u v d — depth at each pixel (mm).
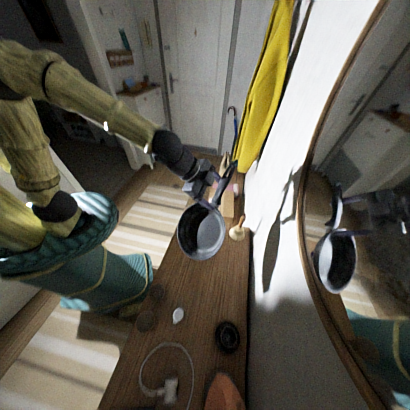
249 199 1085
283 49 620
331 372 191
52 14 1906
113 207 676
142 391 413
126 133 299
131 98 1702
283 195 468
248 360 478
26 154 344
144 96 1838
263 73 670
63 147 2732
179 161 360
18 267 494
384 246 145
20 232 495
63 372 946
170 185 2197
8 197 475
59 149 2680
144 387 418
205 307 550
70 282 673
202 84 2080
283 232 414
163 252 1507
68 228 554
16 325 1085
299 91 515
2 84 249
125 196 2000
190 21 1685
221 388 333
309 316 250
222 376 384
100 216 631
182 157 365
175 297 566
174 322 517
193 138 2685
